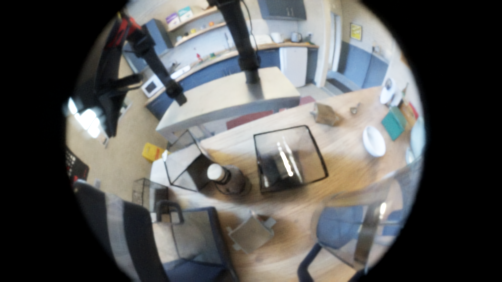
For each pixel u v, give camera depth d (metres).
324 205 0.097
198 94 0.471
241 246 0.092
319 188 0.134
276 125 0.228
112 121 0.065
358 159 0.128
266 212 0.138
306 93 1.599
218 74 1.254
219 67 1.173
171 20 0.501
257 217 0.124
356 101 0.206
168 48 0.833
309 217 0.113
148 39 0.117
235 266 0.083
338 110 0.208
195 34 0.860
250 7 0.711
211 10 0.586
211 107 0.358
